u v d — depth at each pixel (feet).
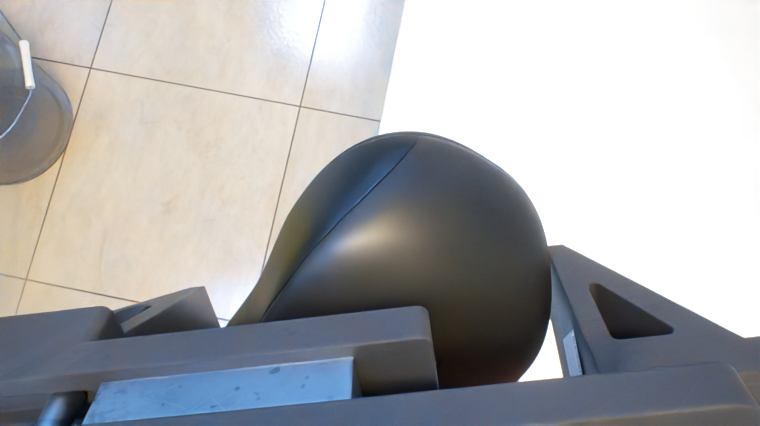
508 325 0.418
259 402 0.285
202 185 4.006
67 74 4.159
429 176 0.404
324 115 4.102
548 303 0.440
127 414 0.291
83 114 4.102
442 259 0.393
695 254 1.082
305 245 0.395
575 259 0.459
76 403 0.320
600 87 1.144
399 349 0.298
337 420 0.260
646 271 1.076
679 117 1.133
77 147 4.056
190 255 3.914
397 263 0.385
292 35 4.218
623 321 0.424
